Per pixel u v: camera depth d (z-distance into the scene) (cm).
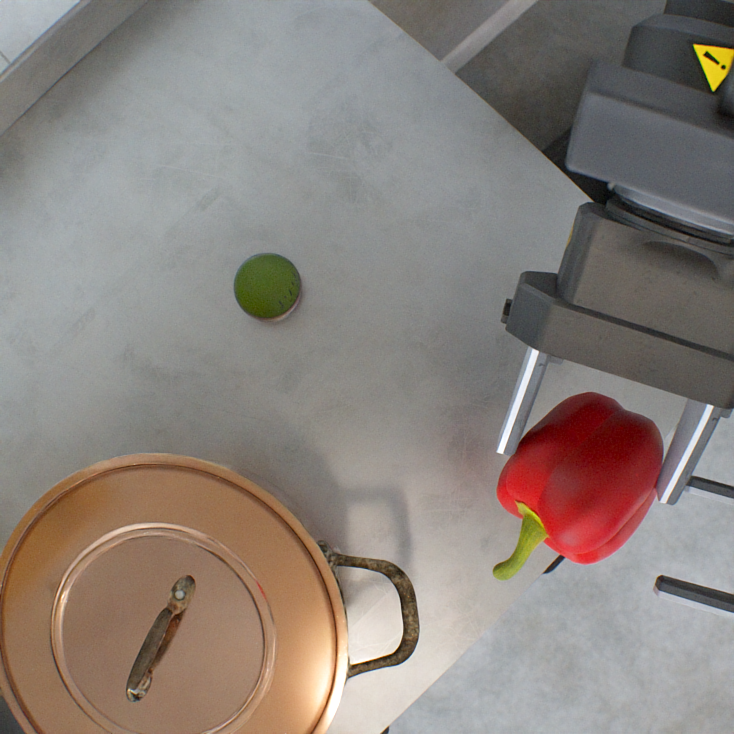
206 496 47.0
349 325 60.8
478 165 62.6
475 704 142.7
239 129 62.7
